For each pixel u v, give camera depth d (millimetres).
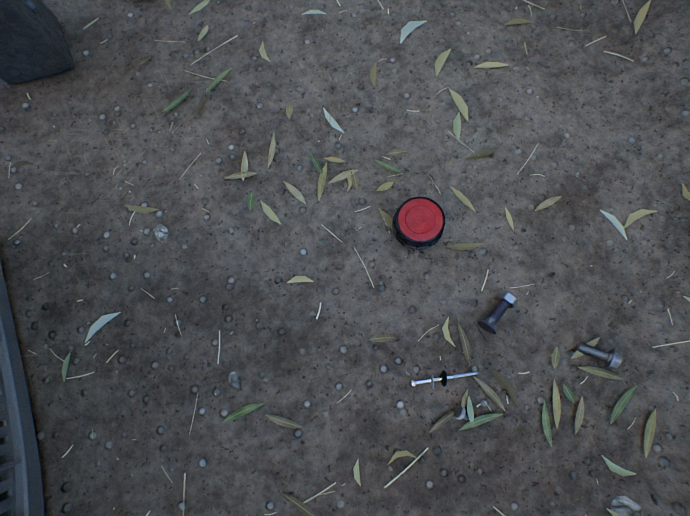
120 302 589
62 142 650
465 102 643
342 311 578
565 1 678
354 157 629
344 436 542
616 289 573
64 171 638
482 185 613
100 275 599
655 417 530
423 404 548
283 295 585
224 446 543
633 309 567
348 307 579
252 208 616
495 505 517
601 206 600
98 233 614
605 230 592
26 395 549
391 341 567
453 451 534
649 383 544
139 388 562
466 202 607
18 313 591
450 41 667
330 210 612
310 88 657
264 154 634
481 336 565
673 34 657
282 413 550
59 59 654
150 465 541
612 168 612
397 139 633
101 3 707
